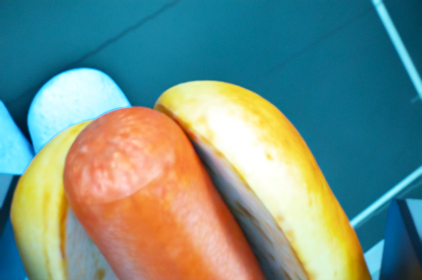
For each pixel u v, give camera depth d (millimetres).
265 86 281
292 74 282
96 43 257
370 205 311
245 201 157
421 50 296
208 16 266
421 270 157
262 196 149
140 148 144
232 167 149
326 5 278
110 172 143
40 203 155
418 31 293
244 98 156
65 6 250
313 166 161
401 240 172
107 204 143
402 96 300
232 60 274
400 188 313
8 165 253
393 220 179
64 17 251
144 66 265
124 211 143
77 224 159
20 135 255
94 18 254
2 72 251
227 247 157
